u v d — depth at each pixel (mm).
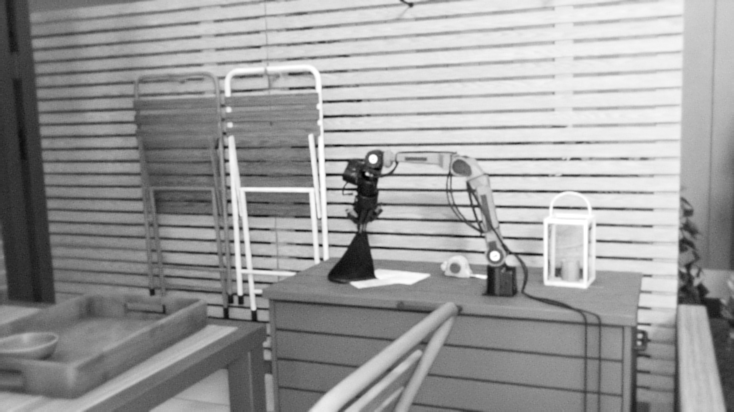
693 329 2311
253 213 3055
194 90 3124
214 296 3229
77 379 996
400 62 2767
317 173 2890
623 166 2519
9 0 2704
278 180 2965
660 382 2571
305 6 2881
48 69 3406
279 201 2991
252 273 3068
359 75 2836
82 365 1005
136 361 1121
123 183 3332
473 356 2157
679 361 2041
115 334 1264
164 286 3279
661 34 2438
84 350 1182
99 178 3380
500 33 2613
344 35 2836
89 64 3314
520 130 2633
